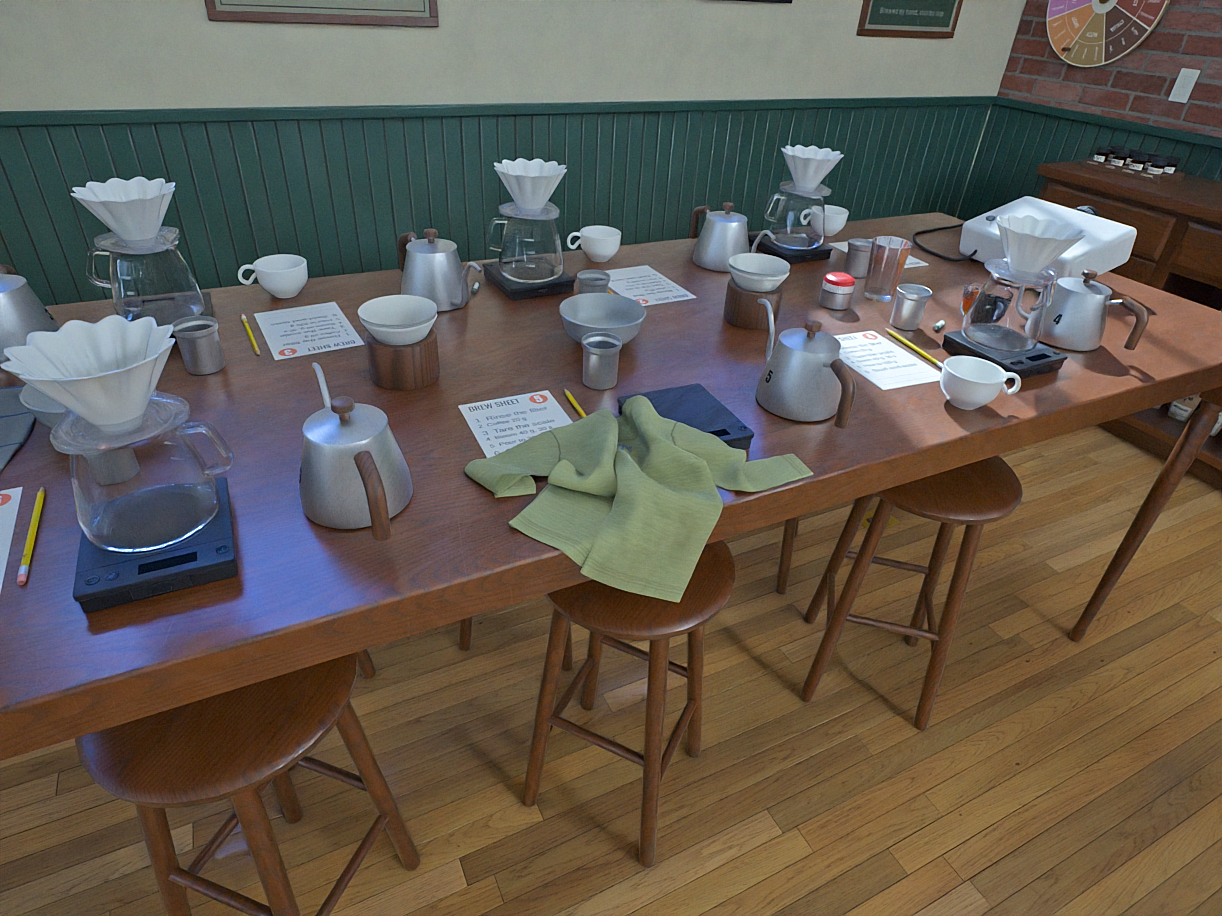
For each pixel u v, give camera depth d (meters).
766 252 1.720
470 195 2.617
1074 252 1.548
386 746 1.604
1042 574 2.203
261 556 0.780
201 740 0.896
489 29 2.377
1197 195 2.540
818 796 1.563
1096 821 1.550
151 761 0.869
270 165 2.287
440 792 1.523
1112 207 2.687
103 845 1.397
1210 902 1.422
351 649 0.817
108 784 0.848
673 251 1.713
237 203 2.301
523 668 1.803
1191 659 1.949
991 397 1.109
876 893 1.402
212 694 0.762
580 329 1.190
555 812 1.501
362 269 2.582
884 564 1.795
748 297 1.326
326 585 0.750
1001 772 1.635
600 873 1.404
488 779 1.553
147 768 0.861
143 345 0.718
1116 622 2.050
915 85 3.271
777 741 1.670
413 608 0.758
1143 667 1.916
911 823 1.523
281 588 0.743
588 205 2.845
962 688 1.826
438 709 1.691
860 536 2.307
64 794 1.476
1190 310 1.572
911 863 1.454
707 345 1.288
